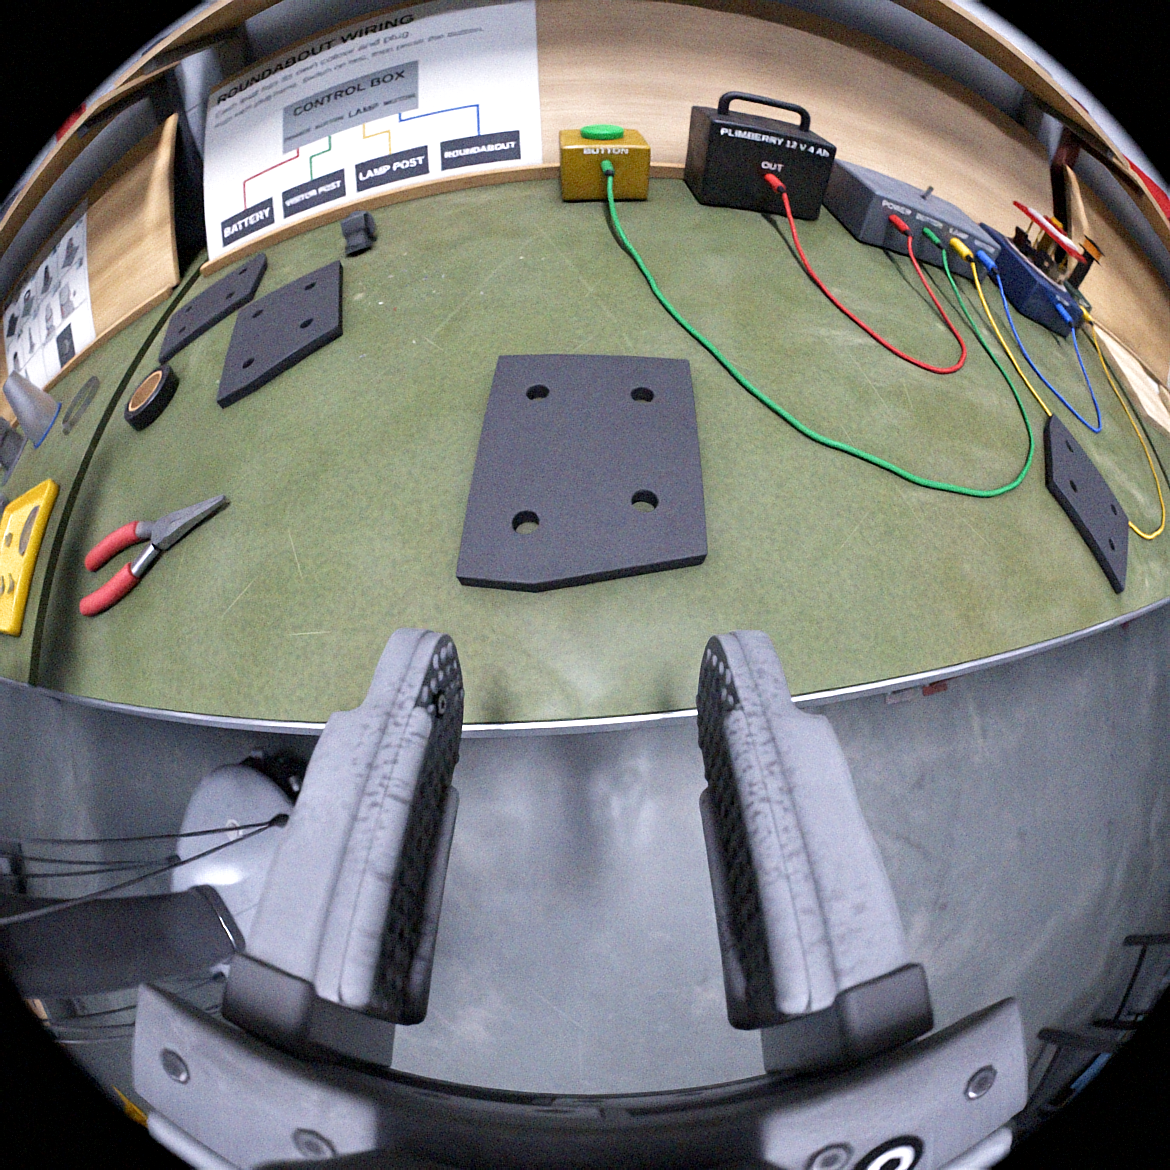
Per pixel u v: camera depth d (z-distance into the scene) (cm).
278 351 25.0
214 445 23.6
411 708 7.2
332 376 25.0
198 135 22.8
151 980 27.5
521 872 89.5
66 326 29.1
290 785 78.6
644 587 19.9
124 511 22.2
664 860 90.3
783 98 28.0
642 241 29.8
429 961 5.6
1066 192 22.3
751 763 6.4
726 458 22.2
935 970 72.2
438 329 26.0
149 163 18.7
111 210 20.5
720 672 8.5
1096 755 88.3
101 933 23.9
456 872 89.1
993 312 30.7
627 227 30.7
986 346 27.2
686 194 33.9
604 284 27.4
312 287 28.6
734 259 29.2
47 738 88.9
